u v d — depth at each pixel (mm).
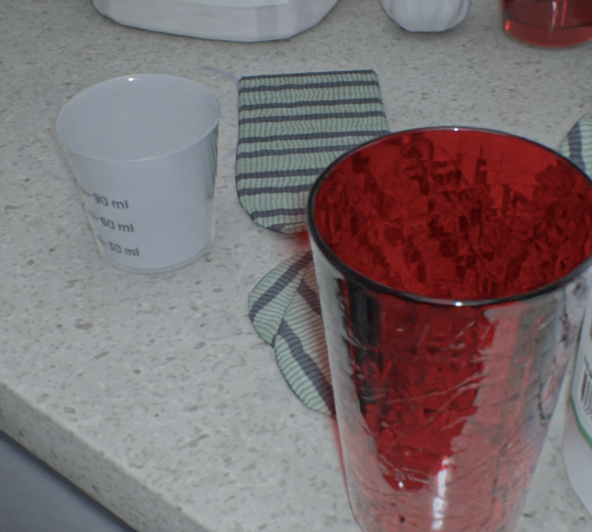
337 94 566
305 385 404
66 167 531
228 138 545
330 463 380
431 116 553
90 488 414
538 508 361
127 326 439
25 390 414
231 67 601
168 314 444
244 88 575
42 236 488
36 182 522
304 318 428
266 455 384
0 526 615
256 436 391
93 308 449
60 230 491
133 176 423
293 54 609
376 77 581
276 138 536
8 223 497
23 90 591
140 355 426
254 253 473
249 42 622
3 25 652
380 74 588
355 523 360
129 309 447
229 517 364
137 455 386
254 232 484
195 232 458
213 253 474
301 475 376
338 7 652
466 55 600
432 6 595
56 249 481
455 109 557
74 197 511
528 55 597
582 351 338
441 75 584
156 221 442
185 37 630
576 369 347
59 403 408
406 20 604
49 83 595
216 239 481
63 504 524
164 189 431
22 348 432
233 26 611
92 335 436
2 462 553
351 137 533
